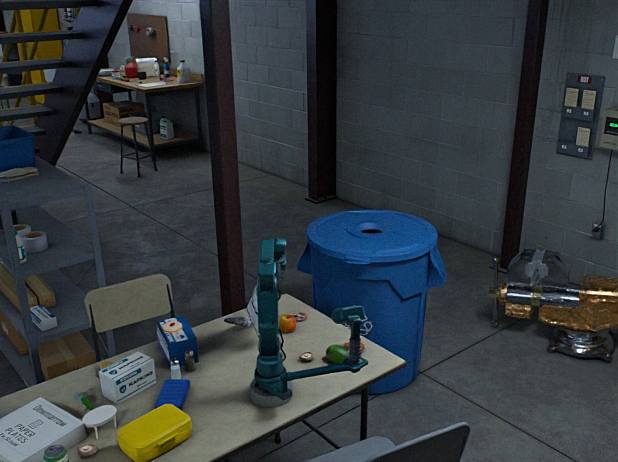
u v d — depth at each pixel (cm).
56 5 338.7
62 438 202.6
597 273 462.3
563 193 467.4
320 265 336.7
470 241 546.0
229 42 289.6
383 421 333.6
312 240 335.8
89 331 422.6
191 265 517.5
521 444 316.0
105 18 346.5
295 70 671.6
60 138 454.5
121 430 202.4
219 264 332.1
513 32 466.8
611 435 321.4
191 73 830.4
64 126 441.6
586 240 462.6
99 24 354.5
